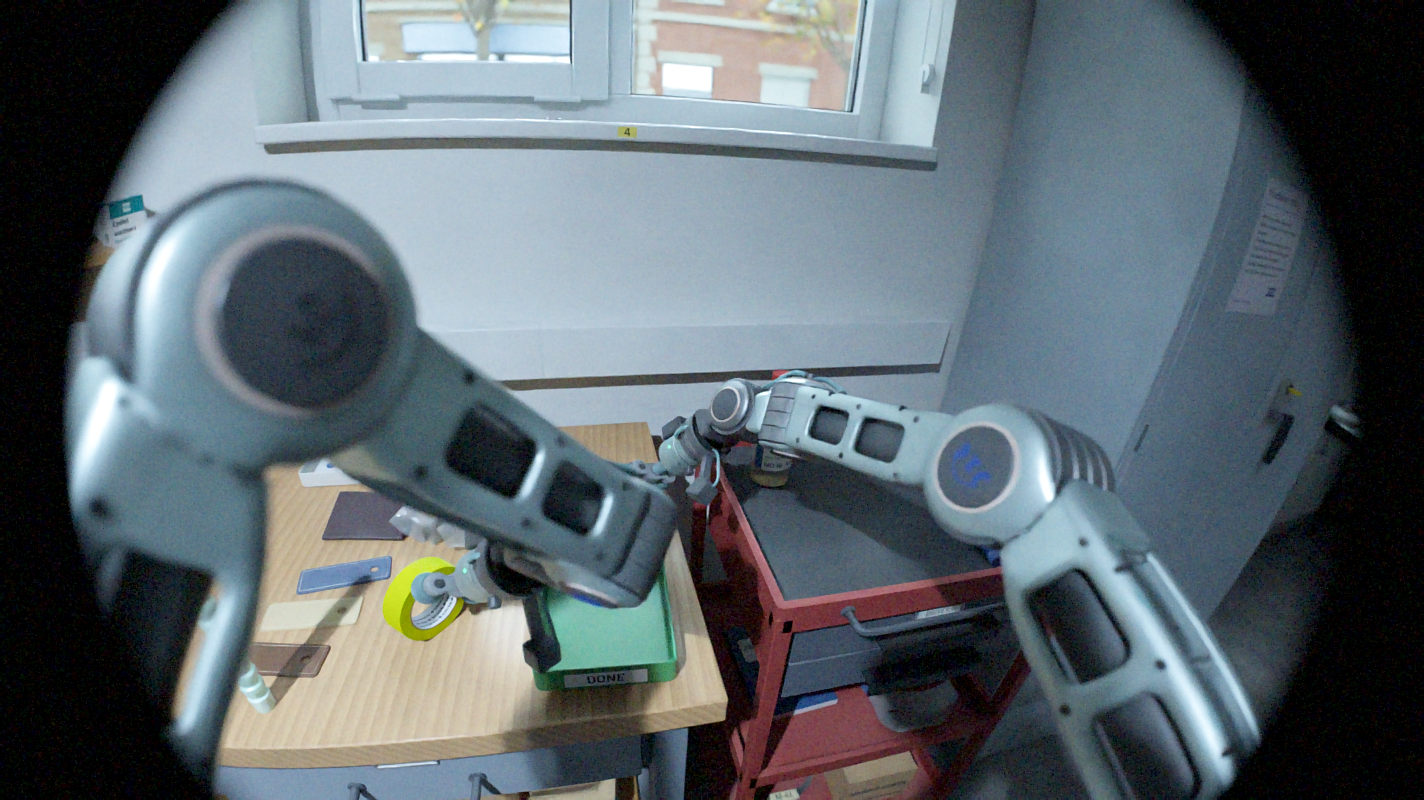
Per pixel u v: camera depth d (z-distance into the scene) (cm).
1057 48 85.3
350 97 87.9
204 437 14.0
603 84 96.7
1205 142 63.9
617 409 110.2
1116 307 81.5
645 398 110.4
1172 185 70.0
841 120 111.5
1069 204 88.2
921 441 39.7
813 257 103.9
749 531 74.7
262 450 15.4
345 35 82.7
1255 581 189.1
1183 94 65.5
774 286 105.0
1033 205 95.9
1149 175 73.2
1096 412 86.6
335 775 50.5
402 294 19.1
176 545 13.5
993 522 31.8
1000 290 106.2
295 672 51.4
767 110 107.4
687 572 69.7
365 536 70.0
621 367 100.8
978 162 101.8
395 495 26.6
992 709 92.5
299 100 85.1
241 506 15.2
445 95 91.6
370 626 58.2
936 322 111.8
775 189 96.1
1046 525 29.4
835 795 107.4
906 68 102.7
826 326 106.4
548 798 89.7
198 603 15.3
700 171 91.8
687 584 67.9
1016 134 97.6
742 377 113.2
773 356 106.9
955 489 34.1
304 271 15.5
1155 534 97.5
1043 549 29.2
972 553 79.0
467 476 25.0
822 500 88.8
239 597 15.1
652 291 100.1
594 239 93.3
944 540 81.4
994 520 31.8
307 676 51.2
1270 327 77.9
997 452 32.3
